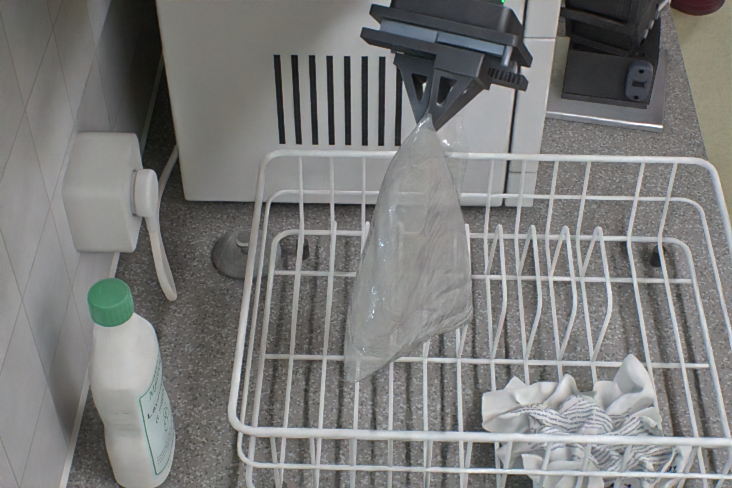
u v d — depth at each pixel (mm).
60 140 1003
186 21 1087
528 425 1014
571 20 1311
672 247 1221
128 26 1251
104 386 924
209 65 1121
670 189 1152
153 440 985
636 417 1042
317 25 1086
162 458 1007
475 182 1217
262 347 1101
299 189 1166
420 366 1117
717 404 1061
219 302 1171
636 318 1157
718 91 1758
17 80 884
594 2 1249
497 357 1124
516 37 803
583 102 1364
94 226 1034
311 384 1103
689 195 1274
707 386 1101
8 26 861
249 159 1204
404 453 1051
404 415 1079
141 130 1327
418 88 860
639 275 1195
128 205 1035
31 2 914
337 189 1230
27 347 922
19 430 906
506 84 861
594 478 967
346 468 953
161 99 1383
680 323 1153
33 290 935
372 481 1032
